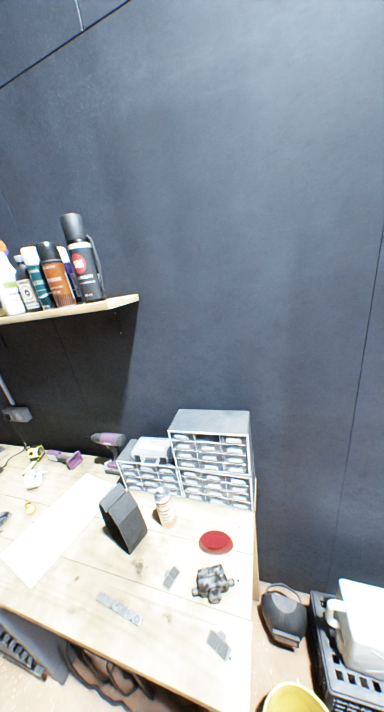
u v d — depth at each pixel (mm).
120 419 1176
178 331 868
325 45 484
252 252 685
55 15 592
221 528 842
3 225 900
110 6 555
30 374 1239
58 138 711
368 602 879
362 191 560
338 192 574
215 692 516
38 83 666
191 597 676
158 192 692
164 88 589
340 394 786
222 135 594
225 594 669
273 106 544
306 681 1059
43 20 603
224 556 758
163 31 546
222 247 703
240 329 794
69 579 770
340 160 549
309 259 650
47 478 1224
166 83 584
